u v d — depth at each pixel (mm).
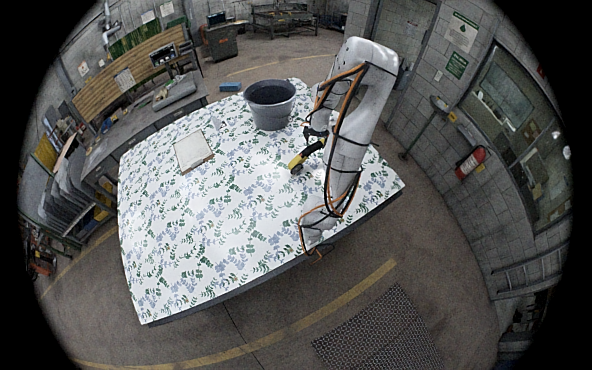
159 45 955
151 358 916
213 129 1074
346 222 834
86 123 902
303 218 520
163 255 717
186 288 662
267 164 959
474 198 1394
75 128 1909
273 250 768
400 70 2530
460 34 627
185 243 755
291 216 838
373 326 1239
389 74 237
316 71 3002
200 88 1257
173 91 1147
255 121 1030
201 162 943
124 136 1030
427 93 1443
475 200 1386
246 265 733
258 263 740
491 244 1229
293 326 1284
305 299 1395
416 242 1625
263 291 1412
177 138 1045
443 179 1773
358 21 1541
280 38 4118
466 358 851
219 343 1159
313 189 903
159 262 699
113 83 893
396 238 1646
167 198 851
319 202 512
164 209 822
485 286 1303
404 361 995
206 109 1175
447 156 1592
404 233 1669
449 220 1740
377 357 1055
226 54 3193
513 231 885
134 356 851
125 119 1143
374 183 933
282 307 1358
